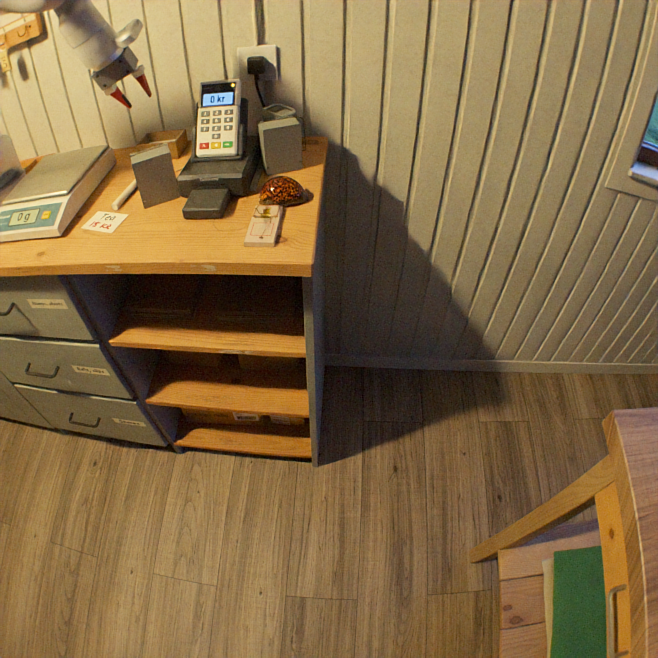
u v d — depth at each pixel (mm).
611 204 932
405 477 1303
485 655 903
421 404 1474
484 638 940
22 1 340
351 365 1574
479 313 1318
